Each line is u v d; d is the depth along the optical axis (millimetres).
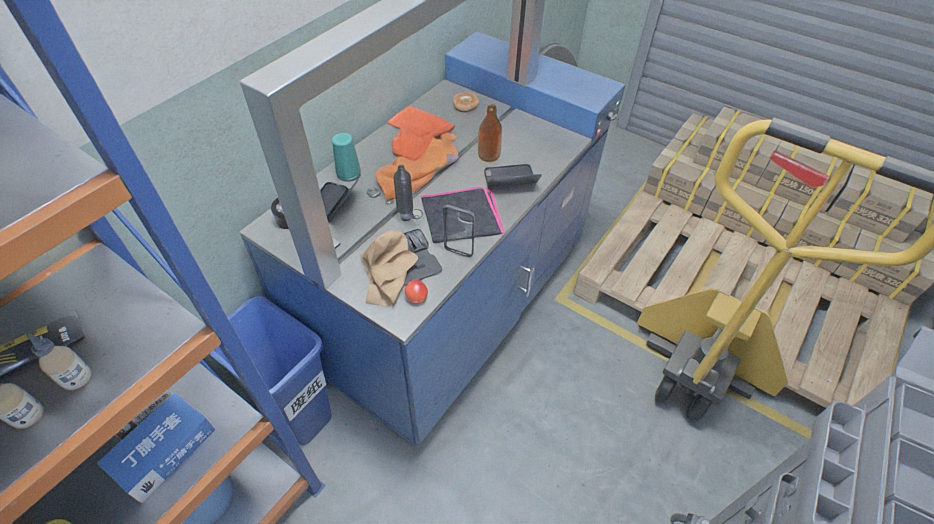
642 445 1945
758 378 1985
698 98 2750
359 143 1795
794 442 1950
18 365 1018
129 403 982
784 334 2066
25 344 1035
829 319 2108
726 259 2301
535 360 2163
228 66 1319
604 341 2218
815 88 2413
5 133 831
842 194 2154
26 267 1149
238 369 1194
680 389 2082
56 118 1065
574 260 2490
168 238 886
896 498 848
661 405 2041
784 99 2517
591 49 3012
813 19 2271
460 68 1957
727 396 2063
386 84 1833
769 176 2286
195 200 1420
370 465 1903
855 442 978
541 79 1850
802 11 2276
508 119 1875
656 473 1882
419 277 1431
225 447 1355
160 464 1264
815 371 1967
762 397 2060
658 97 2877
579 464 1903
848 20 2200
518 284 1888
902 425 974
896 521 868
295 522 1785
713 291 1856
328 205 1607
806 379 1947
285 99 1016
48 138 822
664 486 1855
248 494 1707
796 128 1119
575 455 1923
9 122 848
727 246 2347
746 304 1463
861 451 963
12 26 943
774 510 1225
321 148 1719
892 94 2258
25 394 927
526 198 1627
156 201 837
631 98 2954
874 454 917
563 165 1721
